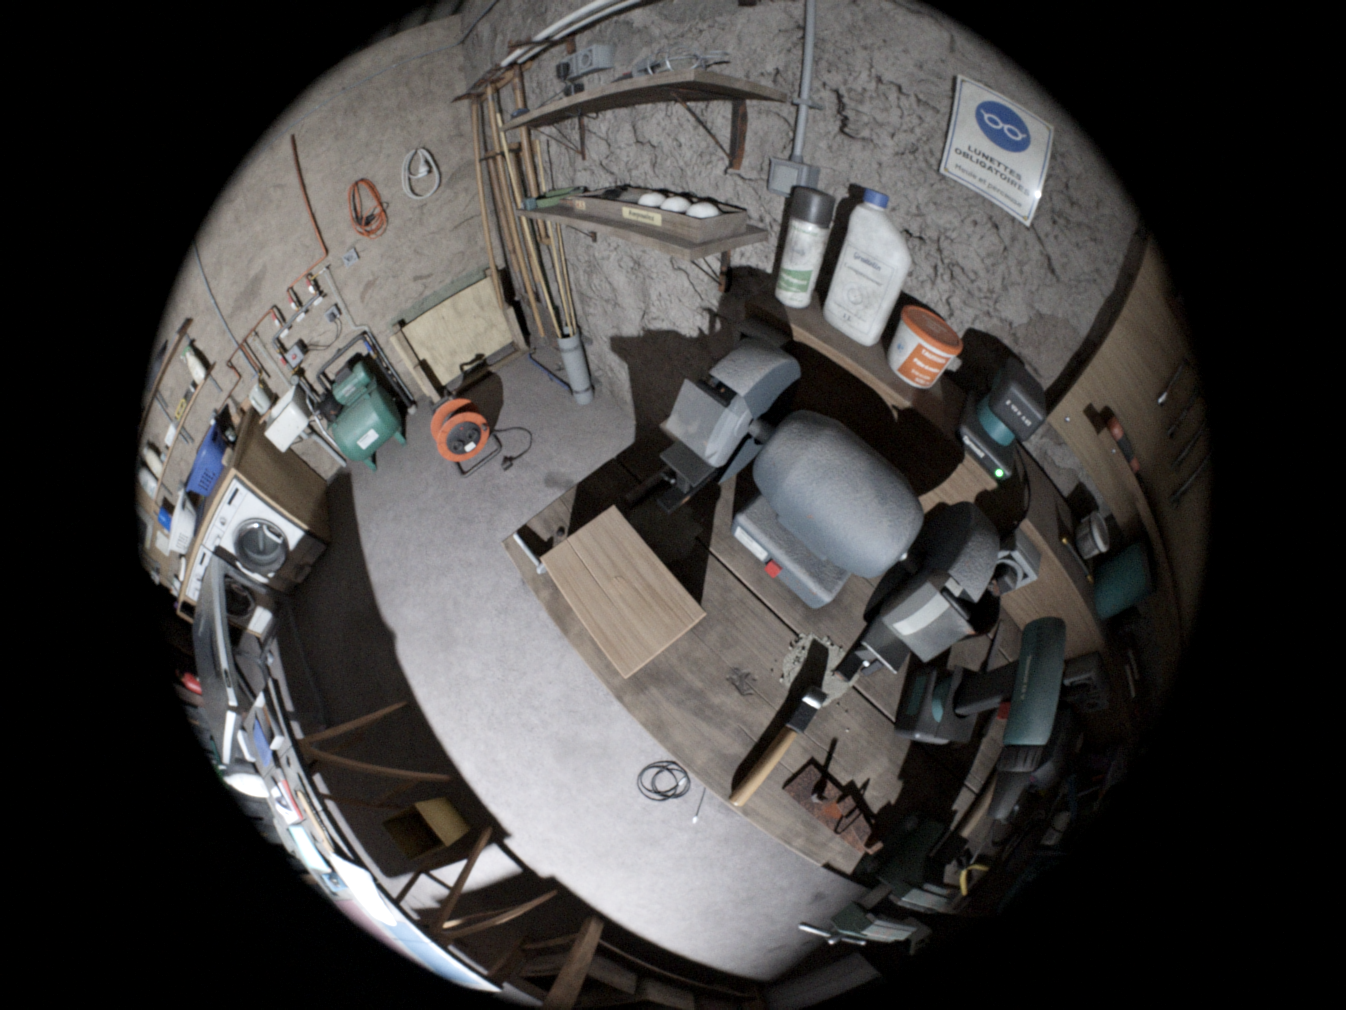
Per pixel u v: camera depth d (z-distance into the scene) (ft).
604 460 5.248
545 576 1.436
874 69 0.443
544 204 2.291
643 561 1.256
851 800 0.858
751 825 2.591
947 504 1.365
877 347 1.464
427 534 4.528
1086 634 0.679
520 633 3.871
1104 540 0.658
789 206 1.520
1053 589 0.896
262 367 2.444
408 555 4.322
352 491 4.911
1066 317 0.636
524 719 3.286
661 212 1.551
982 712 0.976
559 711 3.385
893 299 1.193
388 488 4.960
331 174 1.426
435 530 4.571
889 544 0.909
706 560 1.487
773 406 1.302
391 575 4.120
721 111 1.213
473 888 1.531
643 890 2.004
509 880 1.821
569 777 2.929
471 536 4.547
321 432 4.435
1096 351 0.512
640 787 2.915
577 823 2.574
